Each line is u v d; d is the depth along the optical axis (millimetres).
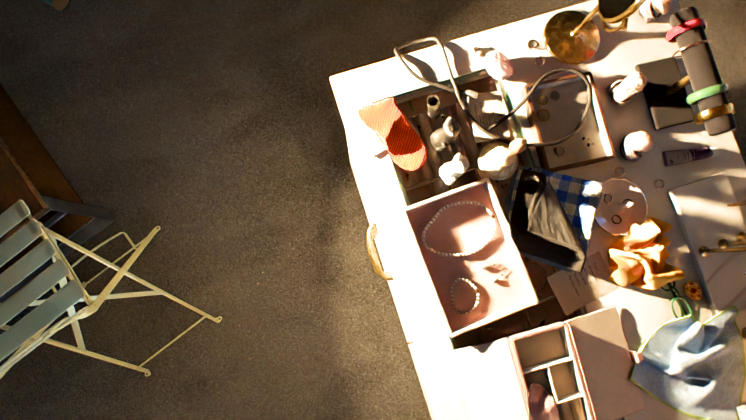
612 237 975
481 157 984
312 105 1951
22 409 1811
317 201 1907
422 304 958
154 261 1878
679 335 951
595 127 994
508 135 996
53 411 1811
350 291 1869
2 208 1452
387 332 1852
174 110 1946
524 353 944
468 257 963
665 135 1000
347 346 1845
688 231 958
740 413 922
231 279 1871
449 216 972
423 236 960
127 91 1955
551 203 953
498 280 958
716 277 948
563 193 971
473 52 1017
